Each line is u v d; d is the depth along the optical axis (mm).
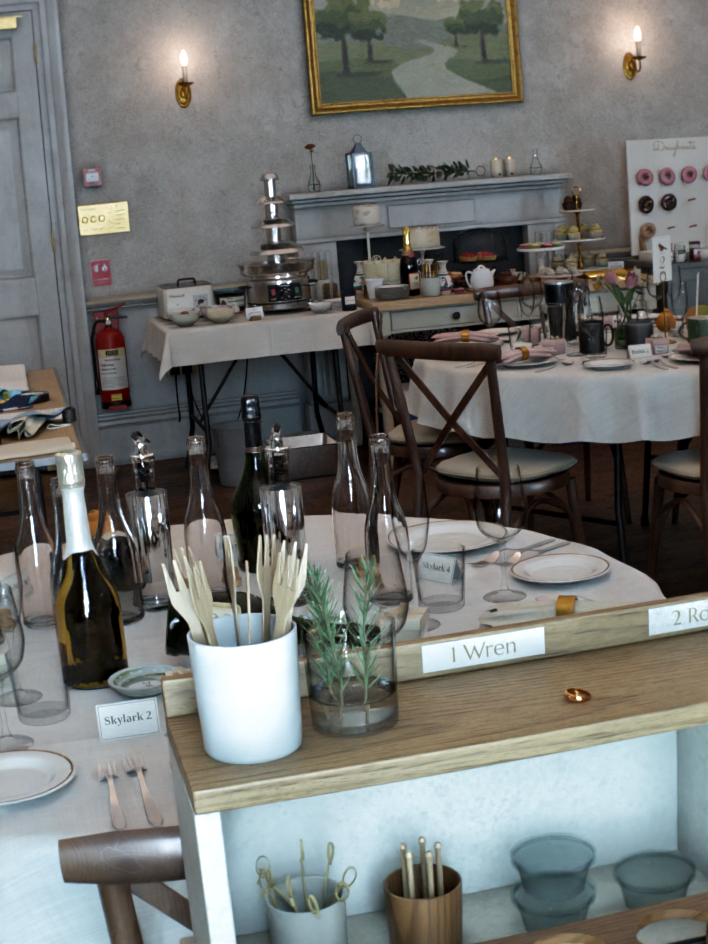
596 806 1203
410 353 4306
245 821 1134
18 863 1527
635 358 4506
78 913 1544
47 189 7210
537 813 1192
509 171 7601
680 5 7775
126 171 7279
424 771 1008
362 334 6698
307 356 7558
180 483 6964
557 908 1154
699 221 7473
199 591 987
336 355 6807
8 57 7050
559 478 4411
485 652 1157
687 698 1060
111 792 1622
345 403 7635
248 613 977
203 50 7250
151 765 1713
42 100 7115
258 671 997
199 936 1094
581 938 1006
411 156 7597
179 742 1060
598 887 1181
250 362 7608
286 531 2262
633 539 5371
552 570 2350
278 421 7671
